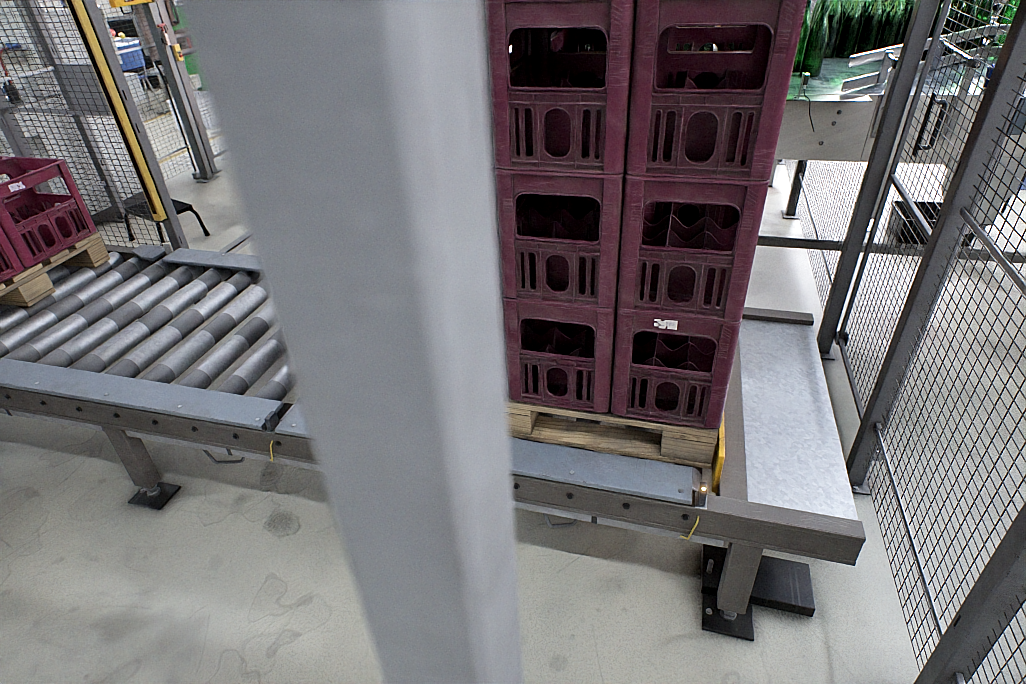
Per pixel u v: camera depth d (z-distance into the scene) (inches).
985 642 54.59
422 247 6.49
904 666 70.30
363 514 9.43
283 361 124.86
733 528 65.73
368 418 8.18
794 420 76.99
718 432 69.75
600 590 79.46
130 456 89.94
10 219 102.98
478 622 10.46
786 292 138.19
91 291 112.93
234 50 5.80
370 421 8.20
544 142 57.11
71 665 74.84
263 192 6.60
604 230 56.81
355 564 10.29
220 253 120.45
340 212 6.48
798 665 70.77
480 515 9.57
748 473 70.14
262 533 89.46
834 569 80.61
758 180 50.74
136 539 89.73
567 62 63.97
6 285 104.18
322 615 78.40
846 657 71.32
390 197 6.22
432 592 10.13
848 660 71.04
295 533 89.17
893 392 81.87
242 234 178.29
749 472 70.25
